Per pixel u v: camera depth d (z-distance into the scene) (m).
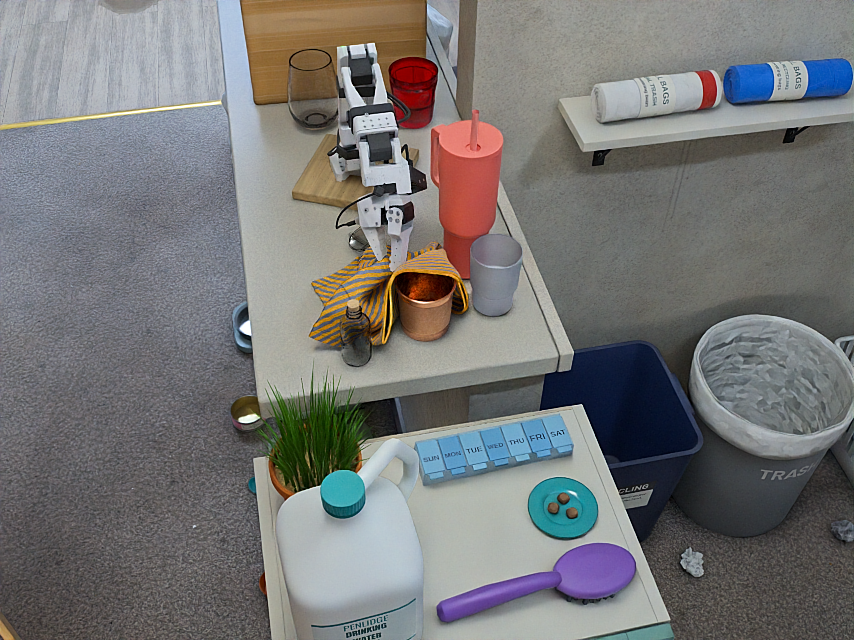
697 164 1.712
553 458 1.228
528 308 1.281
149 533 2.064
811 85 1.508
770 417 2.165
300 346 1.227
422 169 1.497
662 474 1.825
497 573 1.110
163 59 3.460
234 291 2.602
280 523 0.954
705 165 1.718
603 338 2.025
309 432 1.132
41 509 2.102
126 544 2.044
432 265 1.202
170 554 2.028
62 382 2.364
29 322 2.510
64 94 3.291
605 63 1.507
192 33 3.595
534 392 1.338
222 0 1.887
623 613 1.076
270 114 1.601
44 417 2.285
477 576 1.107
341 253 1.355
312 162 1.480
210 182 2.944
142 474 2.173
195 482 2.160
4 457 2.200
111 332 2.488
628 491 1.849
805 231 1.912
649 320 2.014
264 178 1.476
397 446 0.967
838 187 1.837
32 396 2.331
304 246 1.365
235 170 1.491
